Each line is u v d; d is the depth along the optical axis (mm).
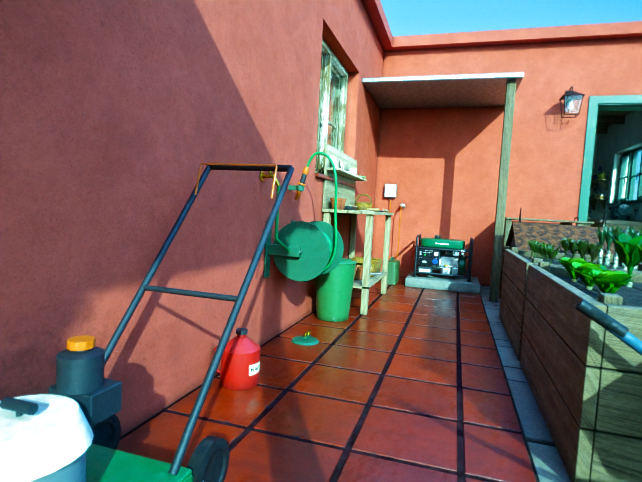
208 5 1739
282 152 2567
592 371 1262
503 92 4479
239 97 2032
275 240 2314
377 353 2446
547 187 4937
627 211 6263
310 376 2053
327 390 1903
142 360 1516
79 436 824
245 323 2264
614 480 1260
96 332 1308
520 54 4947
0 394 1038
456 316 3478
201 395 1104
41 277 1119
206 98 1773
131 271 1432
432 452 1448
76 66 1174
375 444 1479
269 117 2361
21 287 1069
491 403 1861
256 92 2193
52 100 1113
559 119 4866
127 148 1374
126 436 1444
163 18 1491
